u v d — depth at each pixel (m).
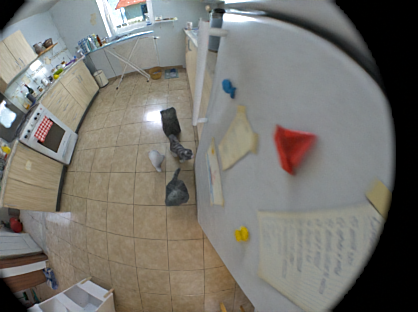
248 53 0.102
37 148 0.599
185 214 0.909
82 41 0.912
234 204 0.201
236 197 0.194
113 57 1.494
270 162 0.105
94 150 1.213
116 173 1.082
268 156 0.108
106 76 1.850
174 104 1.453
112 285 0.555
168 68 1.940
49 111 0.718
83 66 1.148
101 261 0.676
